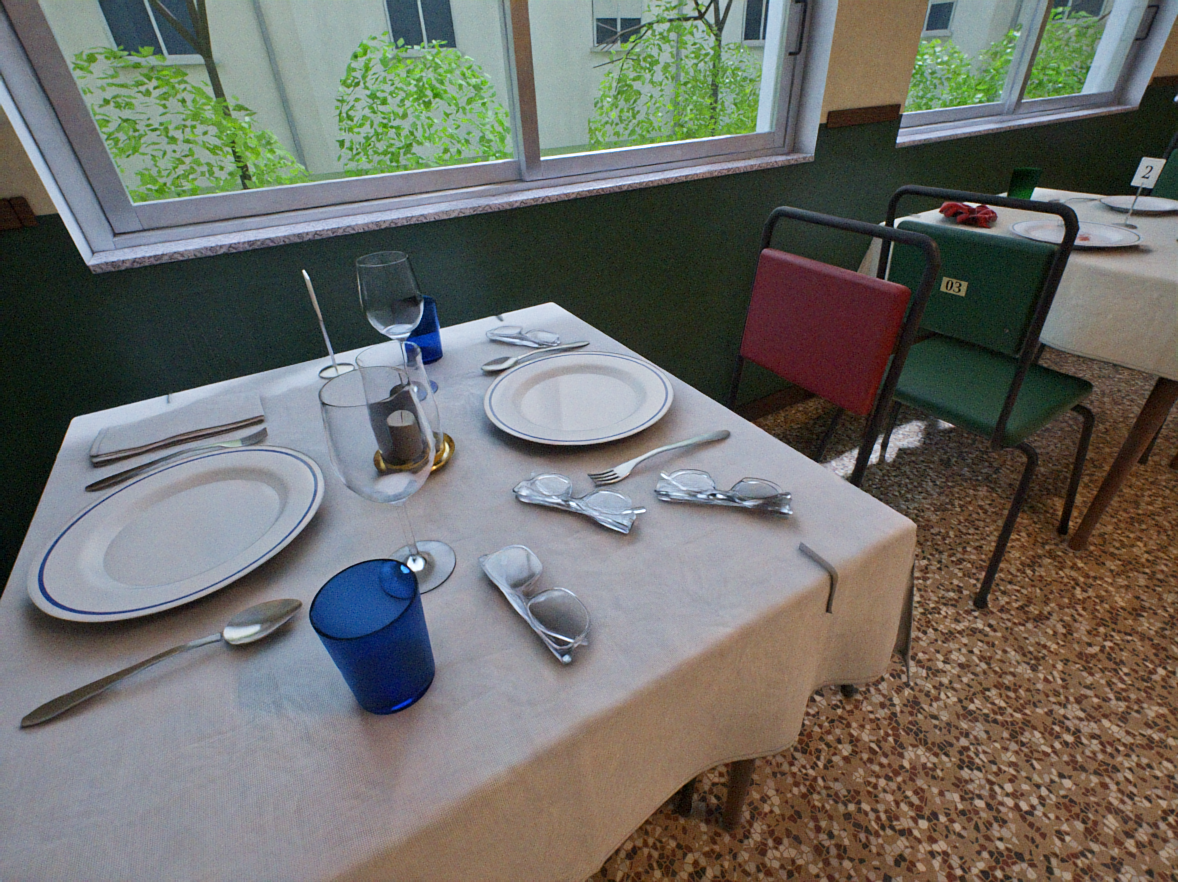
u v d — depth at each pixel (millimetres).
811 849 970
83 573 538
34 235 902
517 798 398
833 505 602
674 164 1556
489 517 609
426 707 428
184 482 662
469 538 582
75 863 350
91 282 964
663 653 459
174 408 848
